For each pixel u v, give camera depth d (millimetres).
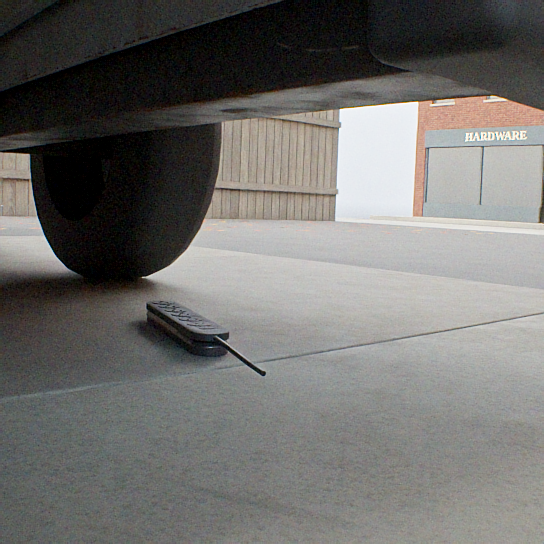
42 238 3279
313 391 735
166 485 470
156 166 1401
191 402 676
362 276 2012
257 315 1230
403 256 3020
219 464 515
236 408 662
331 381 780
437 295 1620
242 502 448
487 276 2209
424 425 626
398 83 524
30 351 862
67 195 1953
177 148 1418
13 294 1360
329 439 582
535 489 476
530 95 536
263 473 501
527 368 871
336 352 939
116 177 1471
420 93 564
